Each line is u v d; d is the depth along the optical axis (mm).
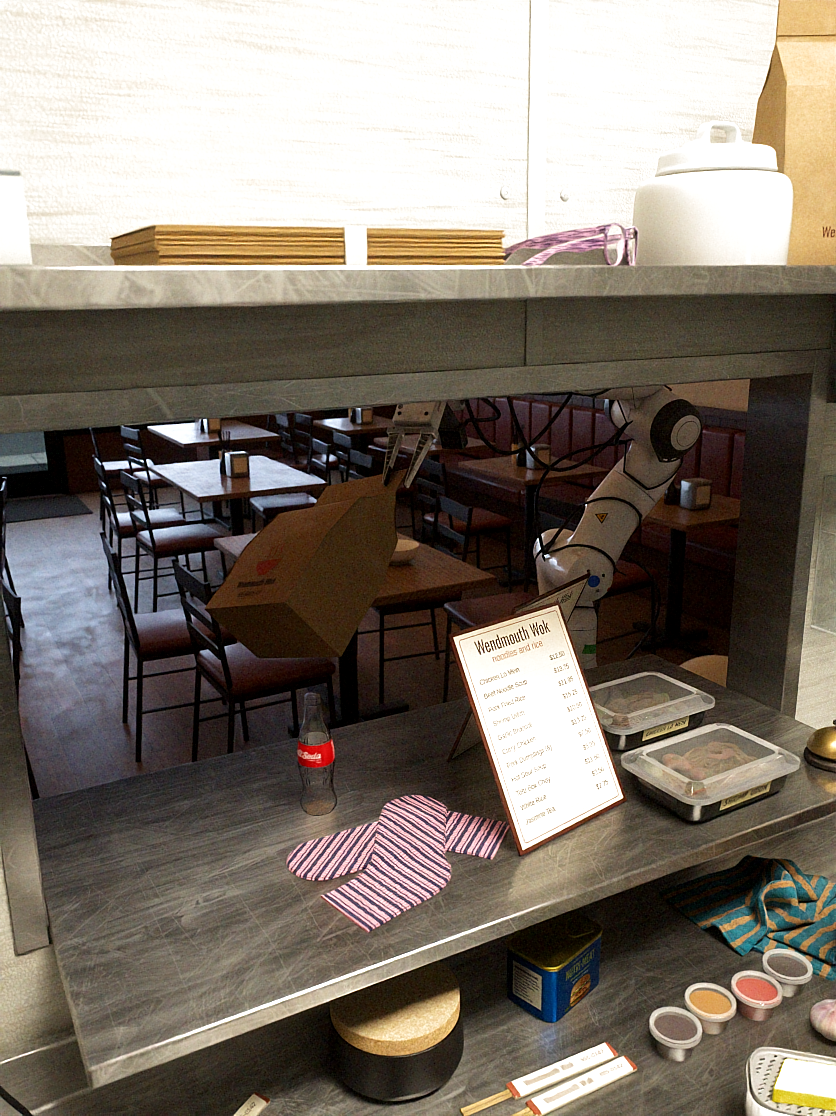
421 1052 1110
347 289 791
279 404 1096
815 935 1384
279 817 1337
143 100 959
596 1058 1179
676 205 1061
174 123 978
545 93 1163
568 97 1183
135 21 940
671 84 1249
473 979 1329
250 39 993
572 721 1345
